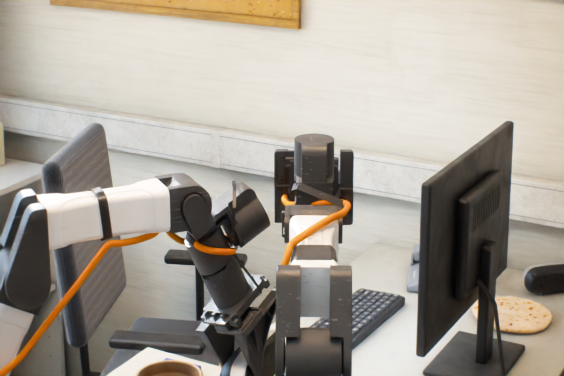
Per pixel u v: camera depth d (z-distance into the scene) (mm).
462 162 2422
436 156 3182
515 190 3038
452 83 3111
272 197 3473
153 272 3761
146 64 3592
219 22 3428
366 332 2728
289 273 1359
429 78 3141
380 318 2789
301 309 1393
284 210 1772
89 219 1586
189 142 3517
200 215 1639
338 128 3312
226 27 3420
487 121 3086
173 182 1656
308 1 3269
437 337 2415
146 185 1635
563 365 2594
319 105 3326
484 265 2515
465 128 3122
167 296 3755
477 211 2461
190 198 1627
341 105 3291
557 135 2999
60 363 3980
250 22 3354
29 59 3822
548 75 2975
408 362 2615
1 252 1594
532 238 3096
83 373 3327
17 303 1547
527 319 2795
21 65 3845
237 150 3438
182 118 3570
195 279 3683
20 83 3865
